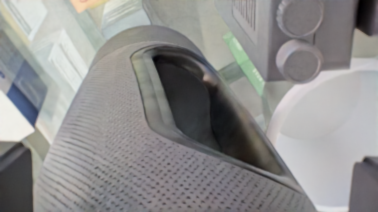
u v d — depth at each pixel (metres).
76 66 1.249
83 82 0.224
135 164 0.123
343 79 0.303
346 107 0.312
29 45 1.214
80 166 0.133
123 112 0.155
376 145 0.289
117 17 0.648
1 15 1.178
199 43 0.814
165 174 0.117
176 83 0.237
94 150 0.138
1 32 0.266
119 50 0.233
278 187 0.125
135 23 0.636
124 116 0.151
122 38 0.258
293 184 0.140
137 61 0.205
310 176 0.288
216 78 0.229
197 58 0.235
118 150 0.132
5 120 0.237
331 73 0.235
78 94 0.206
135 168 0.121
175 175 0.117
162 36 0.254
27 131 0.240
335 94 0.307
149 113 0.151
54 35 1.210
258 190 0.117
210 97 0.228
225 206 0.107
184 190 0.111
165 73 0.234
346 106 0.312
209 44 0.816
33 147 0.323
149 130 0.139
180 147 0.129
